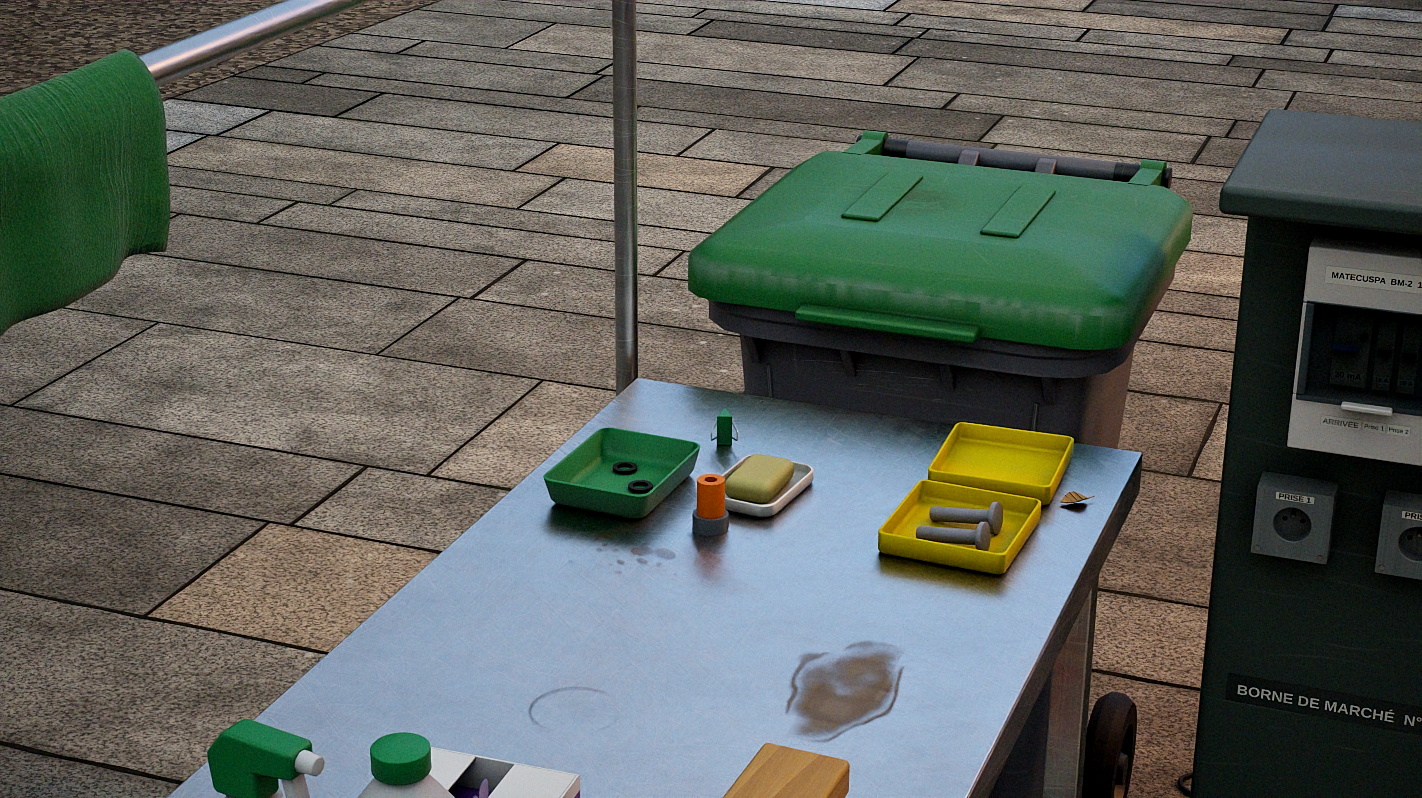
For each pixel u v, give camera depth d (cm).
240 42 164.3
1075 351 240.3
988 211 260.4
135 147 151.5
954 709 179.5
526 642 189.3
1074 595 200.2
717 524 208.2
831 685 182.9
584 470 220.4
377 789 128.9
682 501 215.6
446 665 185.5
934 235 251.9
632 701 180.2
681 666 185.6
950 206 262.1
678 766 171.2
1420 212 220.3
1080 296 238.2
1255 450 247.5
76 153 145.0
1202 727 261.7
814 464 223.9
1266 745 259.5
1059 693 234.9
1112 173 283.8
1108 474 222.2
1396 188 226.1
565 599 196.6
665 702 180.1
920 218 257.7
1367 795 257.2
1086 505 215.4
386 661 186.1
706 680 183.5
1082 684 233.6
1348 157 236.3
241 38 164.4
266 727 132.8
